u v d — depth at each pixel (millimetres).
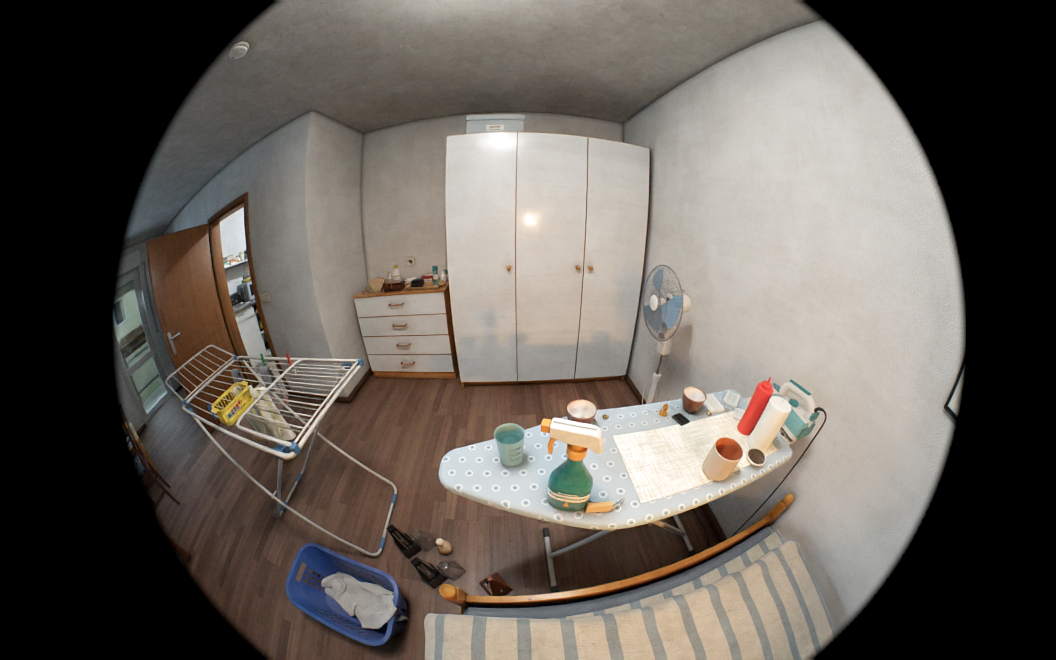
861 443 300
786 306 706
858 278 355
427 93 1219
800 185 510
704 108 867
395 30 459
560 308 1996
